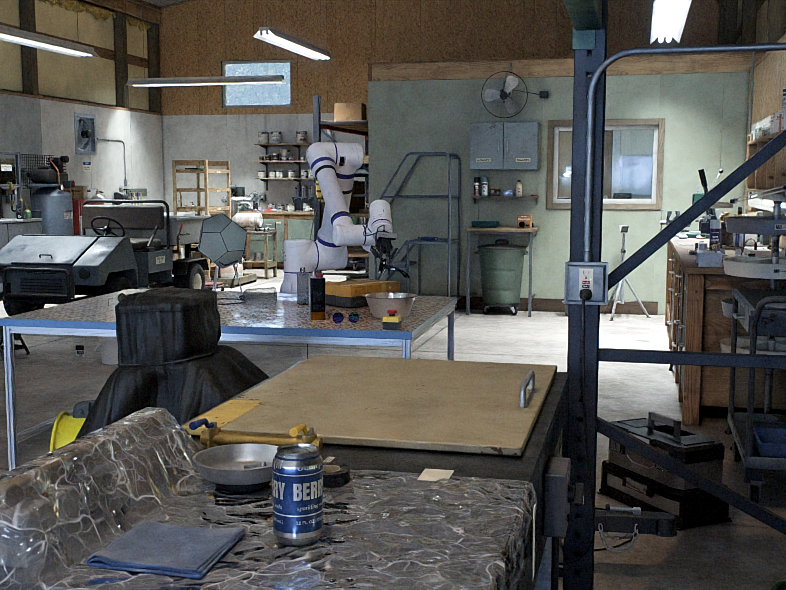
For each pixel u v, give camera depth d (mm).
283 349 8407
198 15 16450
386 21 15735
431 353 8218
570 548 2639
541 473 1813
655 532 3437
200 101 16609
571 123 10542
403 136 10990
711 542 3948
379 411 2005
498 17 15325
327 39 15988
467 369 2450
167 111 16766
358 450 1792
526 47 15277
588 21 2342
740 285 5698
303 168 16322
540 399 2116
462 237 10962
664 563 3730
